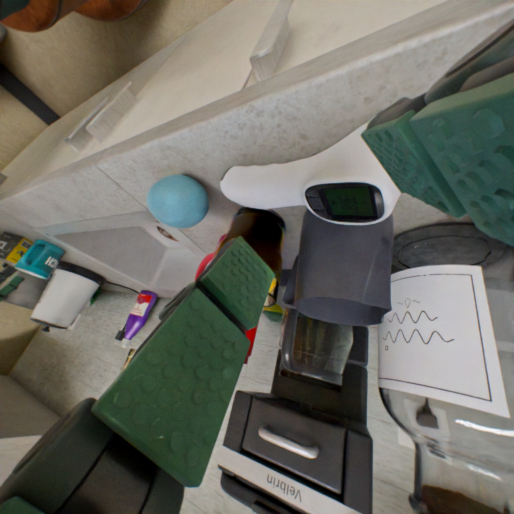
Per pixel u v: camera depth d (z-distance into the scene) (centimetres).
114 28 93.1
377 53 13.0
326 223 20.3
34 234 63.2
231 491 27.3
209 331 5.9
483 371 15.6
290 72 16.8
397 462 44.9
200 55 48.4
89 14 74.5
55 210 44.6
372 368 54.2
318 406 41.8
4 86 121.0
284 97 16.1
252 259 9.4
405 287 21.7
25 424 76.9
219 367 5.6
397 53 12.7
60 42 103.2
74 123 85.1
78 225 48.2
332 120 16.7
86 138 53.0
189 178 24.2
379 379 21.6
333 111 16.1
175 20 85.7
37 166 69.9
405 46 12.4
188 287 6.9
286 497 25.2
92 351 101.2
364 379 41.5
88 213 41.9
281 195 17.4
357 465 24.5
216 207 29.9
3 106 121.2
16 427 73.4
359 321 22.1
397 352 19.9
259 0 50.9
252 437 29.2
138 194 32.0
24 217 52.9
